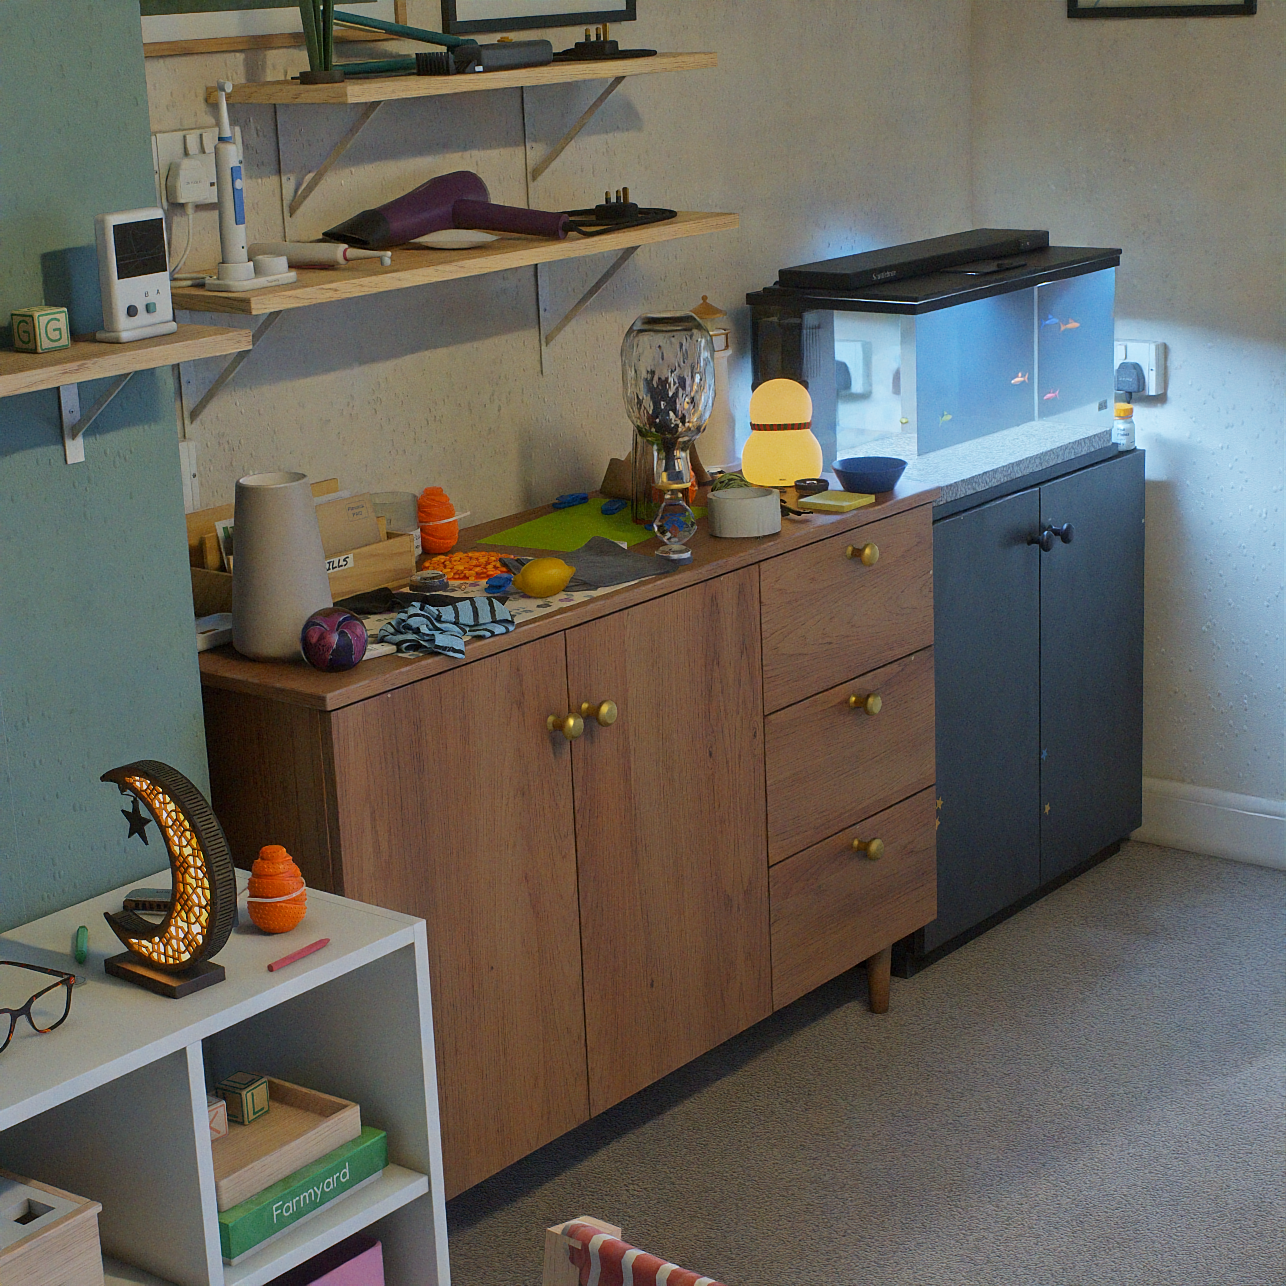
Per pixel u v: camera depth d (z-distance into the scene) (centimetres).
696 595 320.3
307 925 254.5
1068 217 429.4
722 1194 327.0
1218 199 411.6
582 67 319.4
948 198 434.3
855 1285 303.3
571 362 362.4
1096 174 424.3
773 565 332.6
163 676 270.5
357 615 301.9
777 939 345.0
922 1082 356.7
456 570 318.1
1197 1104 346.3
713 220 341.4
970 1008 380.7
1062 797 415.6
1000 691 395.1
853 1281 304.3
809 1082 358.2
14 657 254.7
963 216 438.8
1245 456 419.1
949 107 430.8
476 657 287.9
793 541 334.0
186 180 295.3
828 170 405.5
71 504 257.8
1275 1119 340.9
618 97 362.7
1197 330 419.3
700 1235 316.8
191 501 305.5
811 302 374.9
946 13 426.2
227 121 281.4
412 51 329.2
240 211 283.4
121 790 238.5
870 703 348.7
